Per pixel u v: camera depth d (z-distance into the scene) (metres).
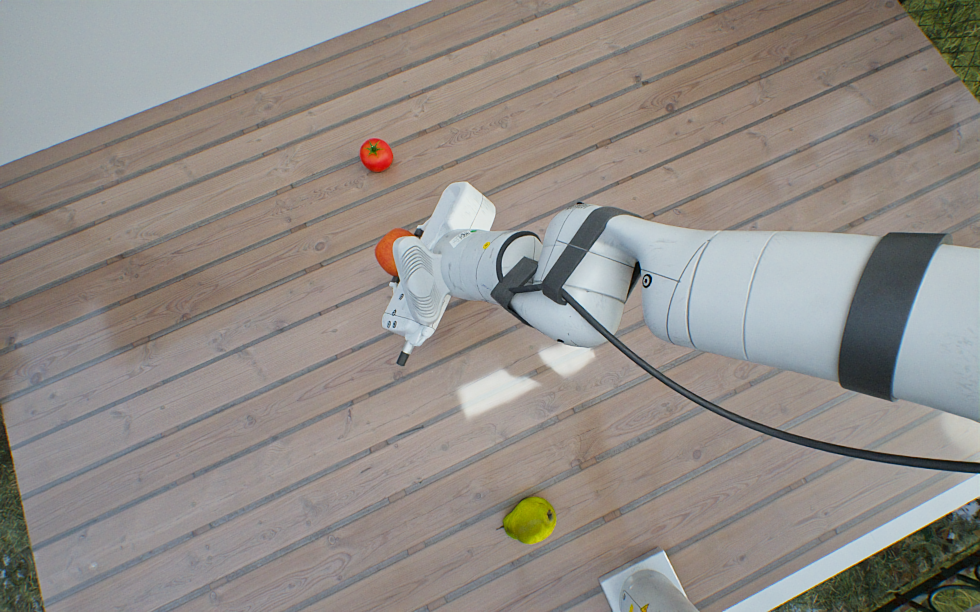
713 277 0.191
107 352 0.665
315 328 0.670
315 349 0.663
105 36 0.623
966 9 1.725
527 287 0.272
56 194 0.721
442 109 0.749
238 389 0.651
